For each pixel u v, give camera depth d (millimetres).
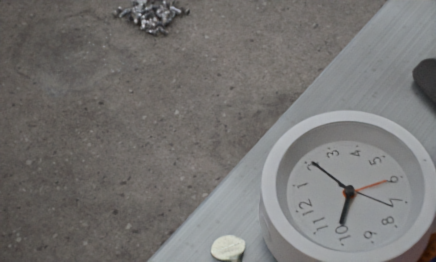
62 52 1838
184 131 1711
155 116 1734
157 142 1694
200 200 1613
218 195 519
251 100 1761
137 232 1570
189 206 1605
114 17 1902
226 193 520
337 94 568
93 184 1633
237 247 493
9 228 1571
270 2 1934
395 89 571
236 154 1678
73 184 1632
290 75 1803
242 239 501
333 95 567
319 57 1834
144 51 1841
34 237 1560
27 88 1776
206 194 1622
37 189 1624
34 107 1745
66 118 1729
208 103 1755
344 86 572
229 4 1929
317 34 1875
